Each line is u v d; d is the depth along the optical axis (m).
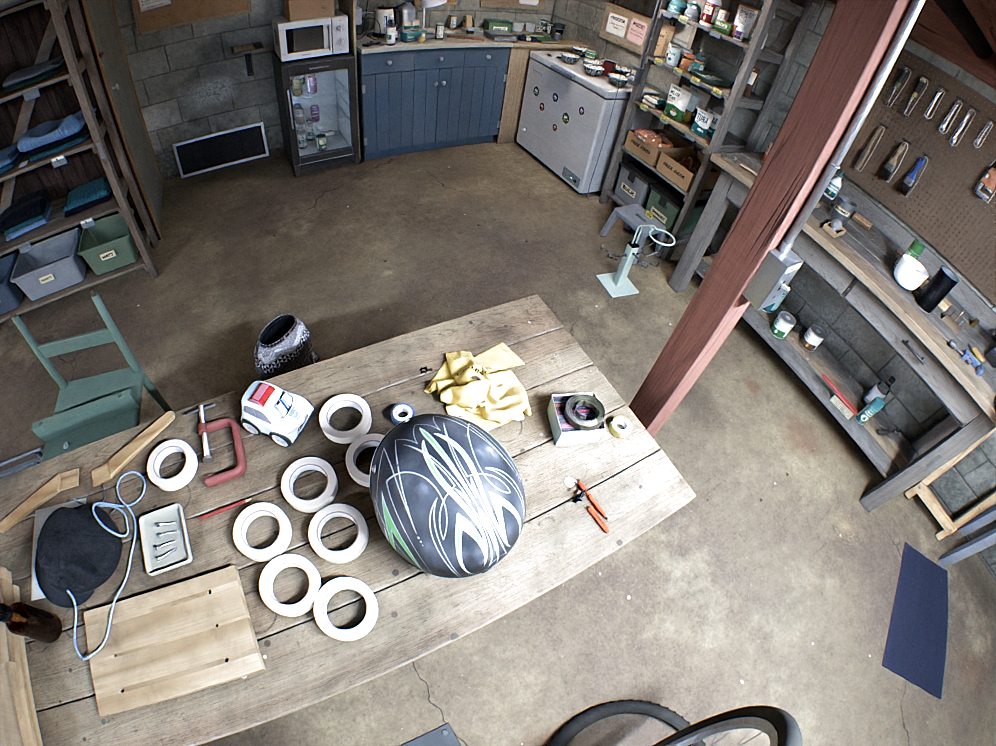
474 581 0.809
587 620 1.519
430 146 3.486
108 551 0.678
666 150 2.673
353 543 0.801
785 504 1.891
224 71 2.623
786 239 0.730
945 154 1.475
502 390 1.066
